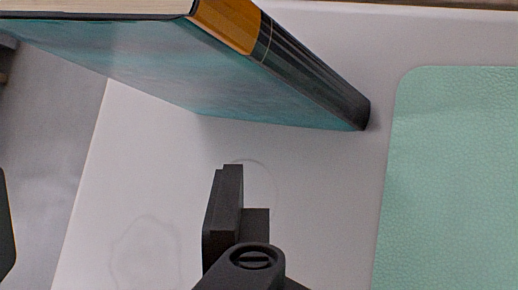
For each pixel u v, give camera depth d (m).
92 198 0.567
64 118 1.836
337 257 0.440
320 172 0.459
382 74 0.450
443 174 0.411
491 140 0.400
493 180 0.395
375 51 0.457
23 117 1.928
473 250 0.392
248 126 0.499
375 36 0.459
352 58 0.465
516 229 0.382
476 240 0.393
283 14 0.503
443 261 0.400
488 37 0.418
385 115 0.443
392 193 0.425
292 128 0.478
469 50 0.422
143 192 0.539
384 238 0.422
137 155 0.551
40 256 1.773
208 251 0.119
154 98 0.554
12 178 1.898
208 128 0.518
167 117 0.542
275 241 0.466
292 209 0.465
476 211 0.396
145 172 0.542
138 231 0.533
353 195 0.443
